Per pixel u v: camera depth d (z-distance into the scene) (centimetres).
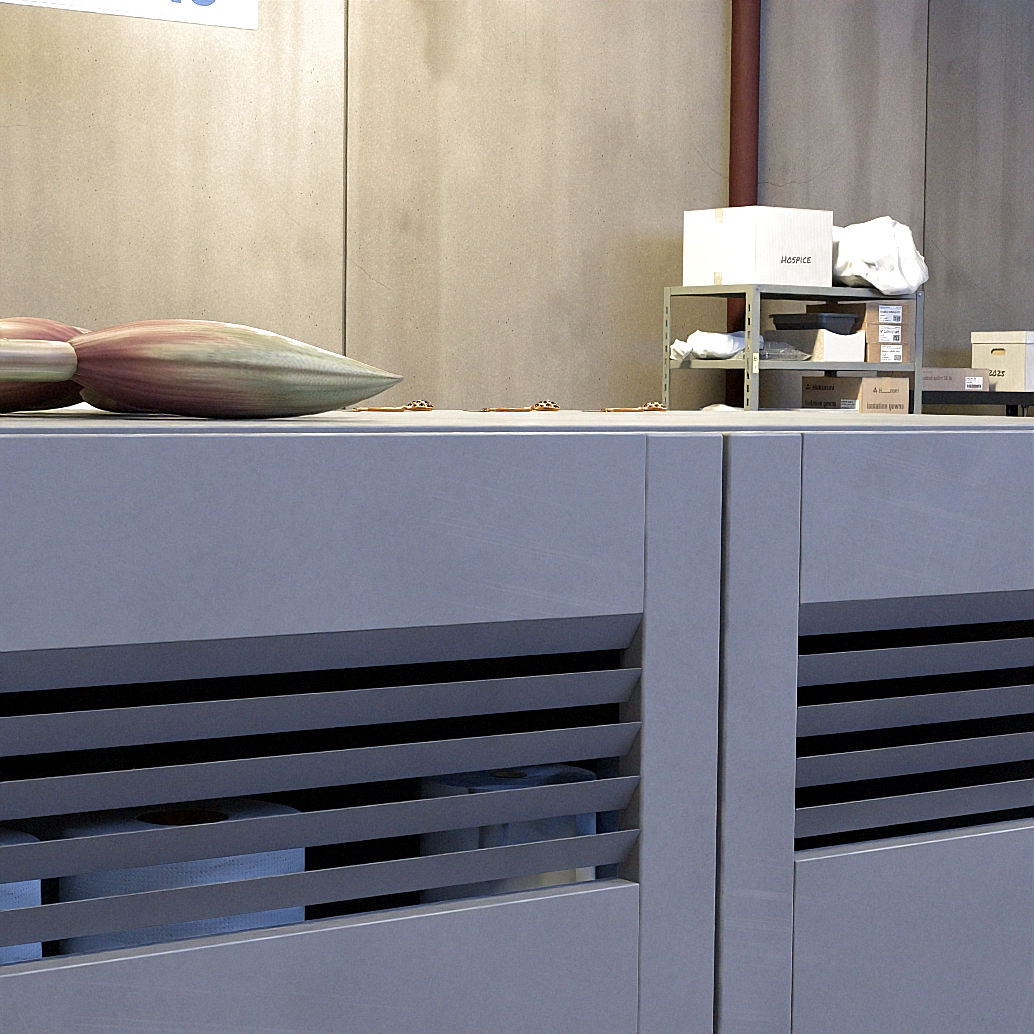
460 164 927.1
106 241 841.4
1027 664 121.9
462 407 933.8
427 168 918.3
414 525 98.5
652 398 989.1
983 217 1097.1
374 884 99.0
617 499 104.6
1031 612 121.6
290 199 883.8
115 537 90.6
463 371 933.1
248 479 93.8
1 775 119.4
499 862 102.5
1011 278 1110.1
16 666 88.9
